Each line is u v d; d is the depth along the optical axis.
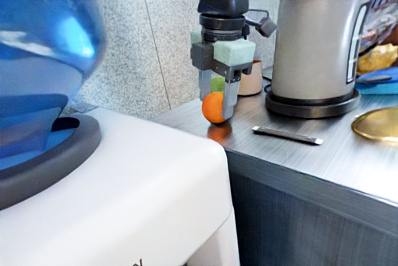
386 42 0.700
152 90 0.523
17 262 0.105
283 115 0.401
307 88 0.359
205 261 0.288
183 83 0.587
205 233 0.186
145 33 0.474
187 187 0.156
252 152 0.302
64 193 0.146
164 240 0.150
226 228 0.220
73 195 0.142
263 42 0.821
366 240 0.243
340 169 0.238
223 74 0.312
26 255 0.106
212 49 0.307
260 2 0.749
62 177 0.164
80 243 0.111
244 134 0.356
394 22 0.456
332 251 0.283
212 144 0.183
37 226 0.121
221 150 0.183
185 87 0.595
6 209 0.142
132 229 0.129
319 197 0.244
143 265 0.141
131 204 0.132
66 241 0.110
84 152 0.184
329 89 0.350
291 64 0.362
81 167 0.177
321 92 0.354
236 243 0.247
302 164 0.259
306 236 0.305
